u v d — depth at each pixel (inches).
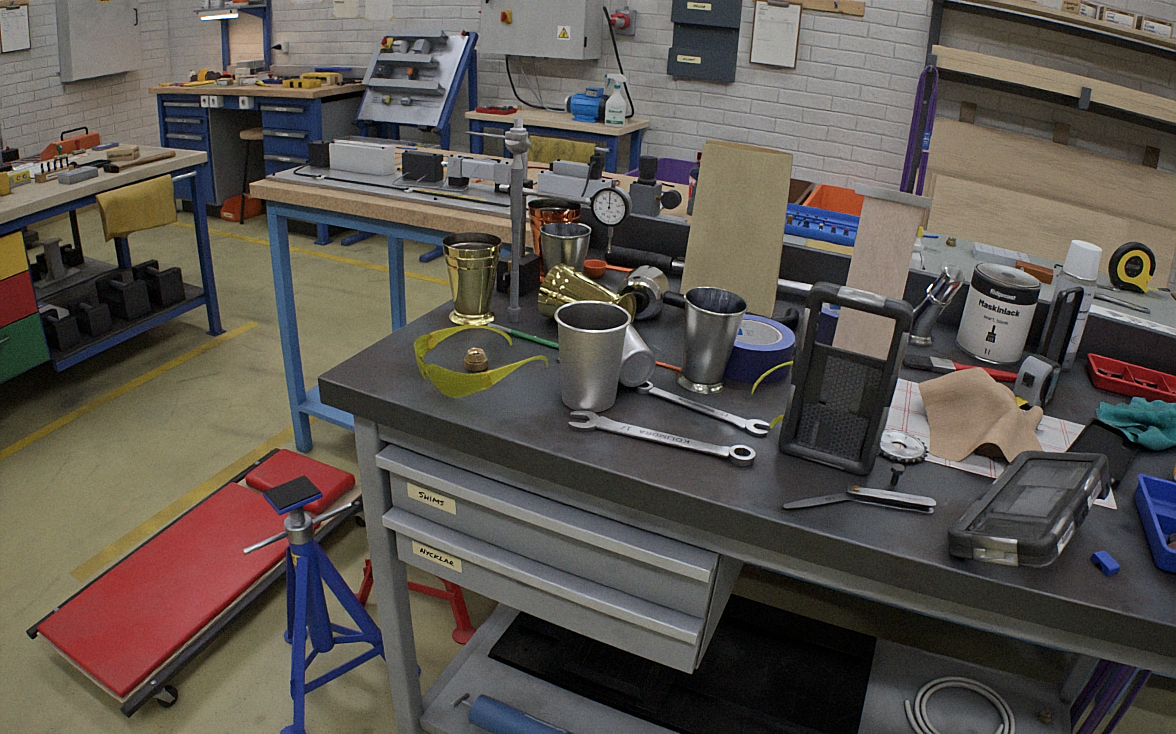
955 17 115.25
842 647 55.25
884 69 124.72
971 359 42.02
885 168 131.74
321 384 36.22
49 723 50.36
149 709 53.91
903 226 37.35
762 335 40.47
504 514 35.69
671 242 53.36
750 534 28.53
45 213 85.07
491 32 145.32
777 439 33.06
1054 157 113.21
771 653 54.76
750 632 56.79
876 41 123.33
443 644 64.77
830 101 131.45
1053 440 33.65
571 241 43.85
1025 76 101.20
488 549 36.75
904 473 30.88
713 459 31.41
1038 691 50.63
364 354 38.60
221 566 65.29
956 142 120.24
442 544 37.19
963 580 25.16
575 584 34.82
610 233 43.11
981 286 40.95
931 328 43.10
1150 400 37.86
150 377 105.27
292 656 56.51
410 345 39.84
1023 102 115.55
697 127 144.75
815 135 135.23
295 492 50.57
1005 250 64.88
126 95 192.07
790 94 134.23
